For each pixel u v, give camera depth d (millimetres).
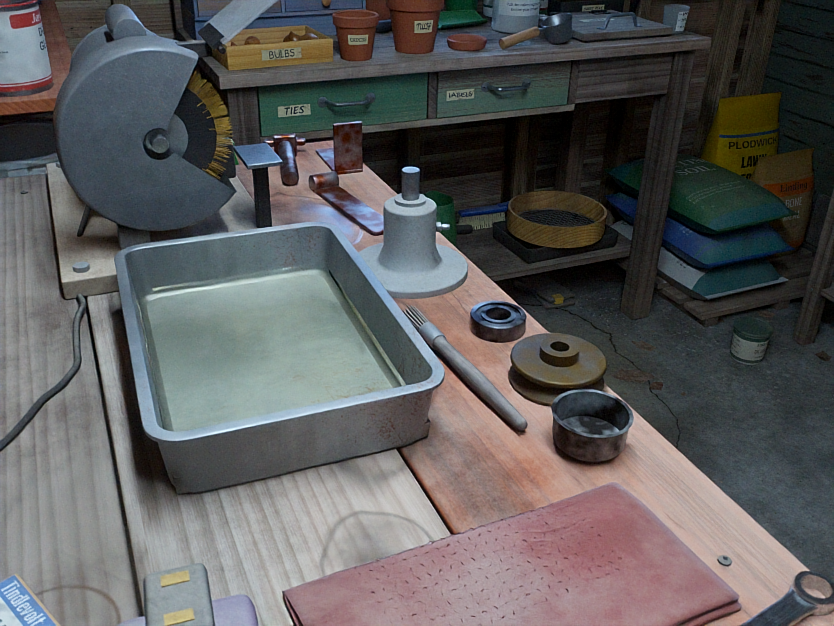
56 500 564
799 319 2497
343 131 1100
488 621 471
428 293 825
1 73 1226
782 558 532
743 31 3052
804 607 488
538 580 499
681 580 500
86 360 716
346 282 787
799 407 2228
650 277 2563
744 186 2601
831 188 2900
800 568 525
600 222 2476
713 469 1997
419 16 1910
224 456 558
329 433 582
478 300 825
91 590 498
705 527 555
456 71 1997
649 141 2385
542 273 2865
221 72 1771
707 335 2549
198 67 2176
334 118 1927
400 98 1970
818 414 2202
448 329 774
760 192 2581
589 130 2979
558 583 497
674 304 2702
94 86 756
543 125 2888
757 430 2136
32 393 672
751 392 2285
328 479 589
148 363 664
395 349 677
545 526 540
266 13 2030
